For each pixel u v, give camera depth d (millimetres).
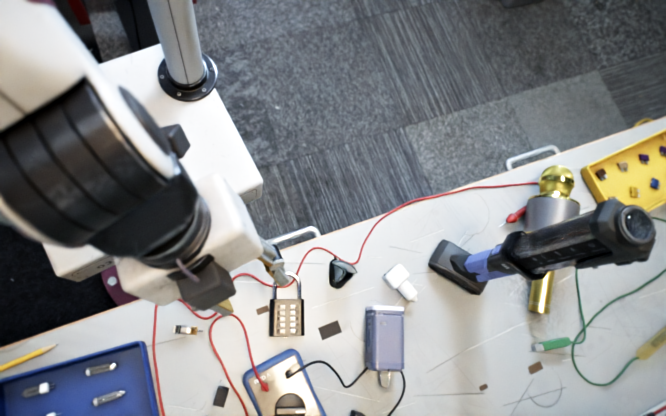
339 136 1701
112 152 212
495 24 1979
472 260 652
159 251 299
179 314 635
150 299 343
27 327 1350
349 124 1722
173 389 610
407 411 659
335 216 1618
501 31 1975
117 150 212
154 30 1543
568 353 729
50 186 208
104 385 592
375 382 661
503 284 738
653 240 405
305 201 1611
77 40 227
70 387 584
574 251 461
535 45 1990
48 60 201
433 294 712
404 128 1762
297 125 1681
